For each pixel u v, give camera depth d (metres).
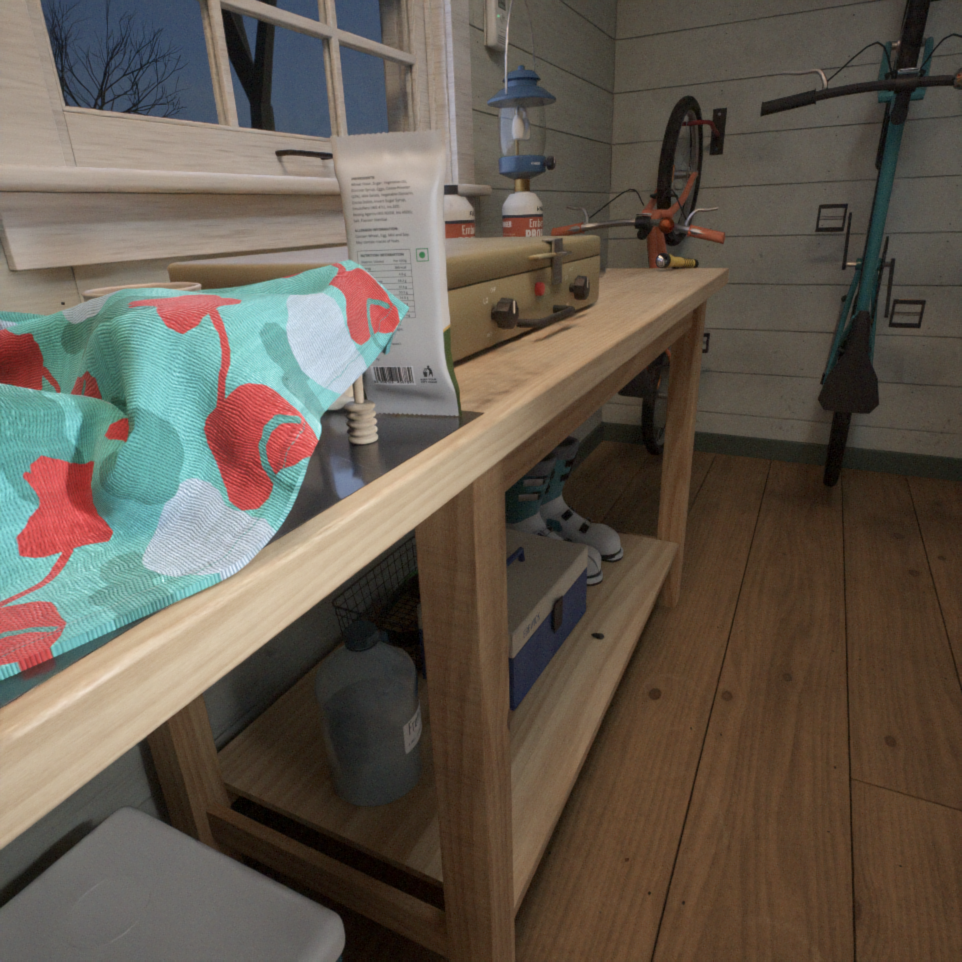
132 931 0.690
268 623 0.292
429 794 1.024
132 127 0.930
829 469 2.208
